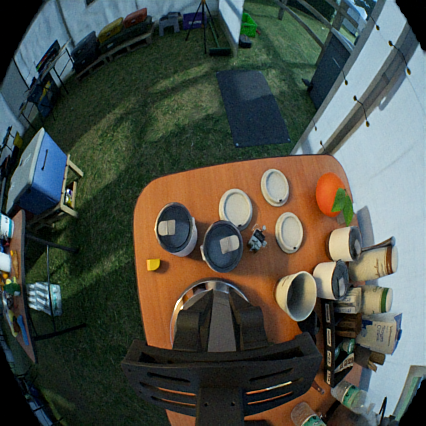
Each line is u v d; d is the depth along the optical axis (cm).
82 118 128.7
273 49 169.4
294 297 32.6
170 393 7.7
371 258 27.3
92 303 91.5
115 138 123.0
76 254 97.9
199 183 38.7
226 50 153.5
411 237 18.5
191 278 34.0
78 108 132.5
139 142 122.9
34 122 132.7
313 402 26.8
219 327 26.3
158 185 37.9
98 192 111.2
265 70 155.0
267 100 141.5
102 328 88.2
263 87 145.9
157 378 7.5
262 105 139.3
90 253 100.0
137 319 94.1
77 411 50.2
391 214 28.4
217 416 5.5
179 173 38.9
